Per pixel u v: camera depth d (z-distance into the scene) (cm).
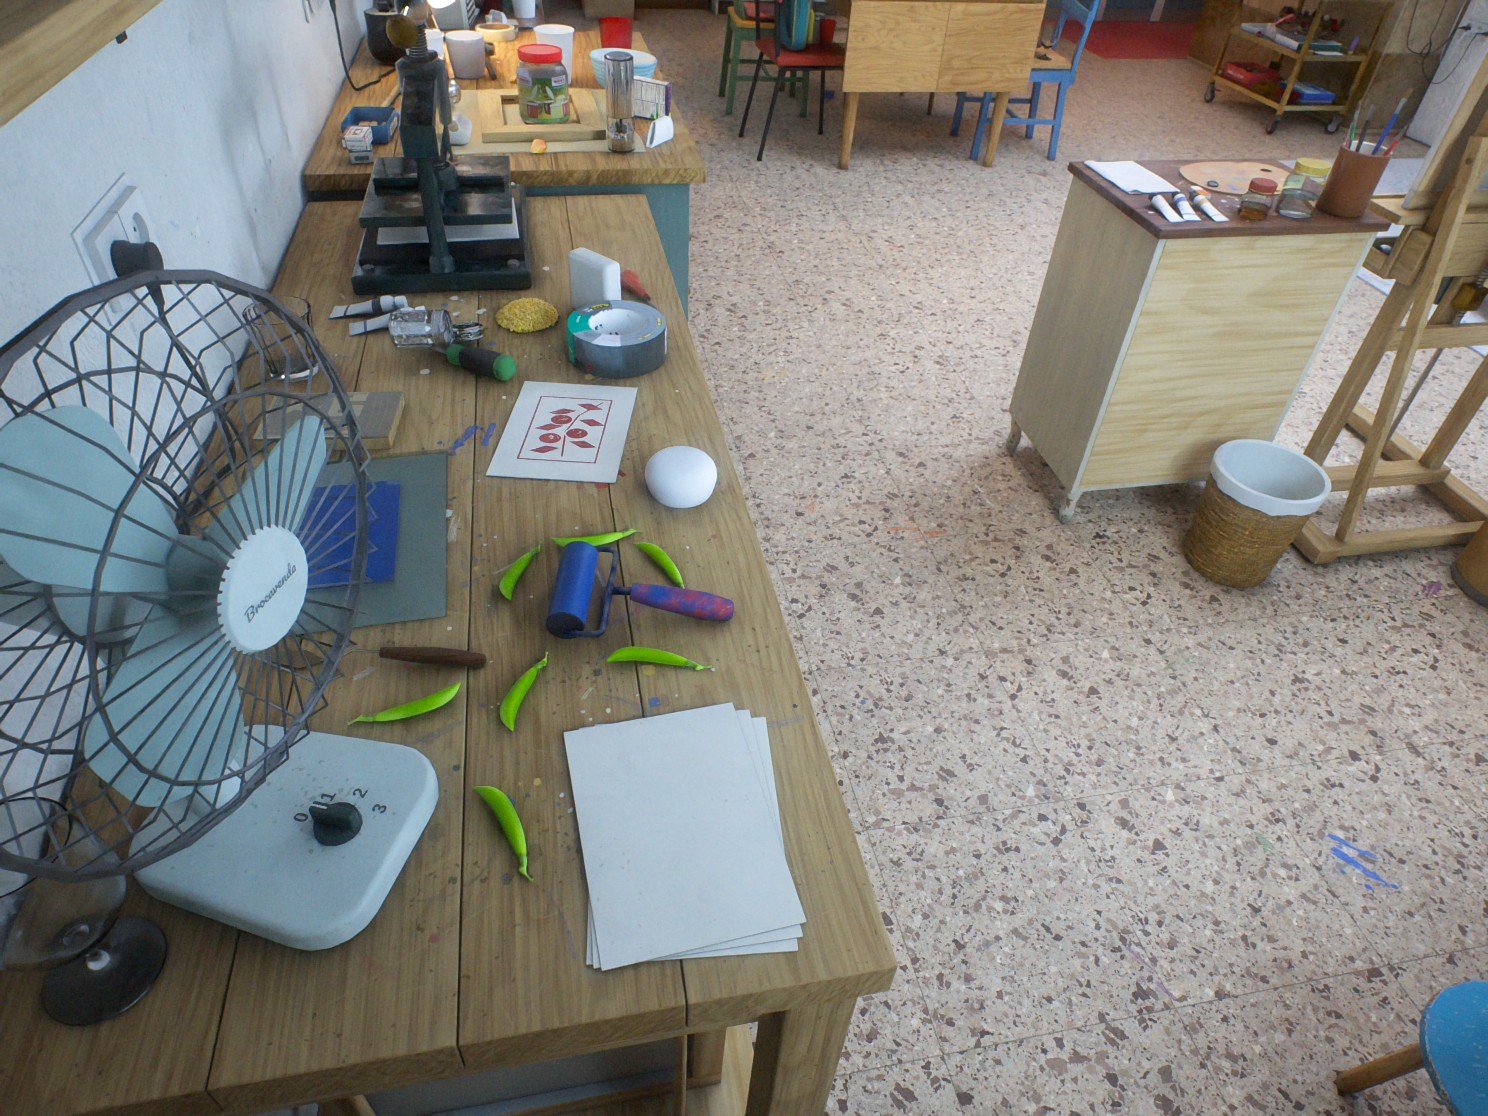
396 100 198.4
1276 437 283.0
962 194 430.6
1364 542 235.7
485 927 65.7
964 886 164.4
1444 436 248.8
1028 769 184.3
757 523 239.1
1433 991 154.0
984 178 448.9
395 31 117.3
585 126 184.7
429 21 211.7
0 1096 56.2
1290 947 158.6
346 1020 60.5
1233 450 226.7
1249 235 195.4
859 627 212.2
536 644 86.5
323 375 120.5
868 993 67.0
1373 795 183.6
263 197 141.4
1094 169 216.2
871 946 66.0
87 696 51.9
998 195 431.9
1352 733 195.4
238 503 54.6
